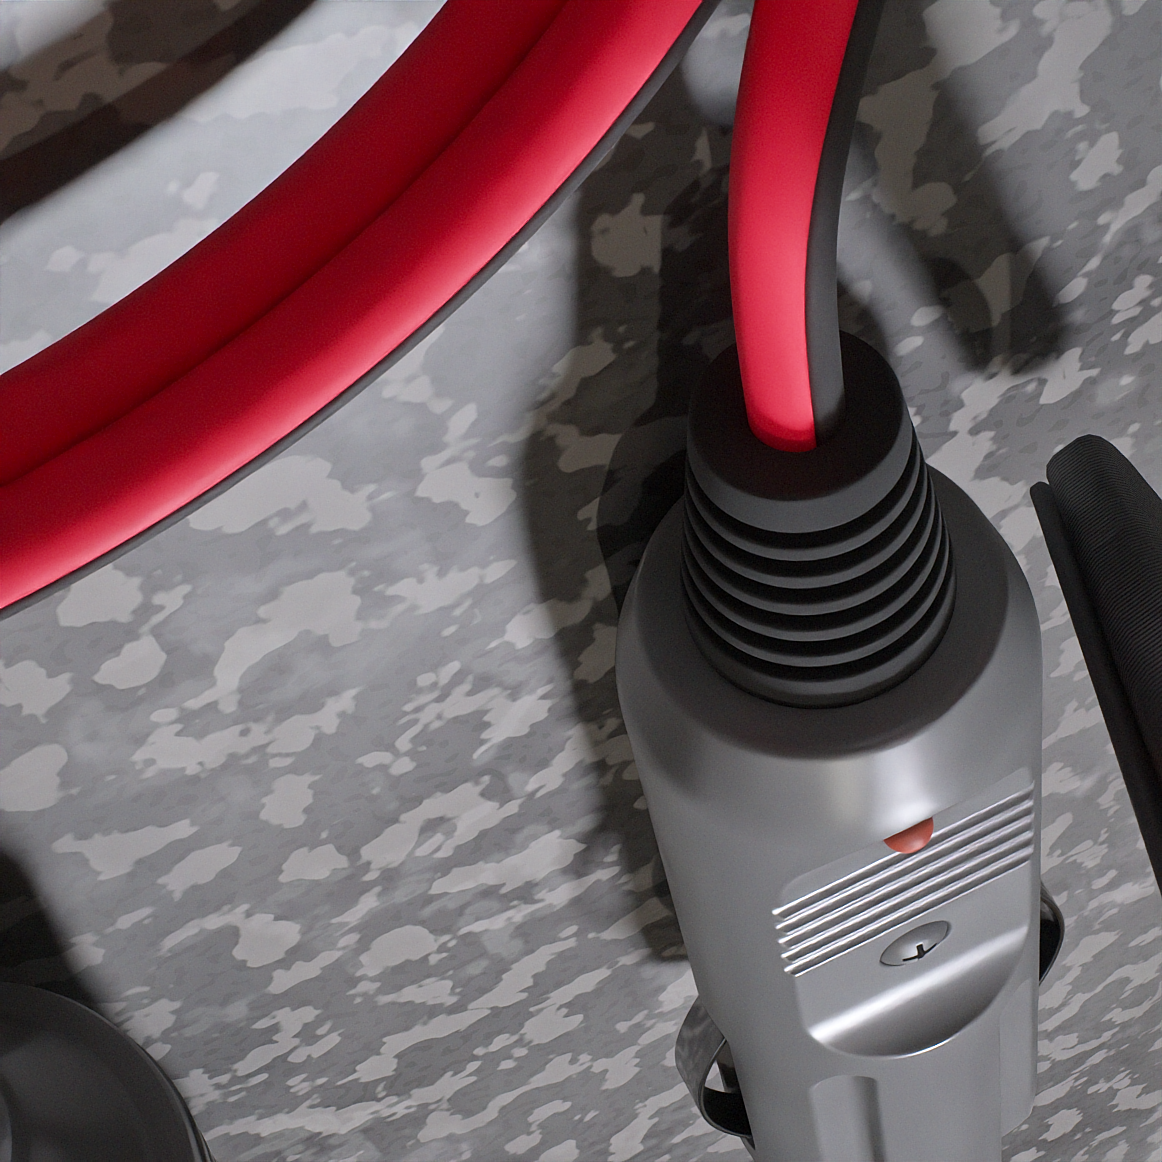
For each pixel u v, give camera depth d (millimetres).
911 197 125
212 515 122
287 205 98
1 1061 132
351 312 95
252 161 105
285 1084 173
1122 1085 255
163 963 153
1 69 95
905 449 117
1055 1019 230
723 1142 218
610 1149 208
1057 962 219
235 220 99
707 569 122
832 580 119
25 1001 141
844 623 121
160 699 132
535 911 168
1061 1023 232
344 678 137
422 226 95
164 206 104
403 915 161
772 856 131
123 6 95
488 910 165
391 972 167
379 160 97
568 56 92
